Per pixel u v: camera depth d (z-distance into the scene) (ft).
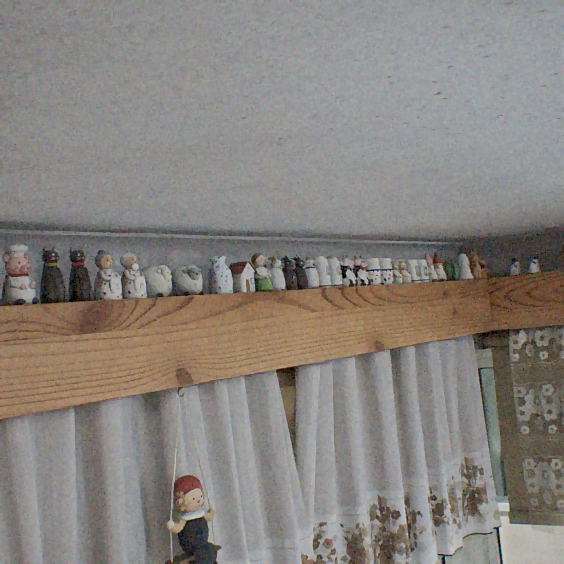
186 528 4.235
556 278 7.216
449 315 6.864
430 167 3.469
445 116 2.556
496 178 3.986
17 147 2.379
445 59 1.961
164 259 5.009
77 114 2.101
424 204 4.707
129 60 1.733
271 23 1.605
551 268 7.747
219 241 5.272
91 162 2.682
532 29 1.807
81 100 1.983
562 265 7.690
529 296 7.351
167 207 3.811
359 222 5.287
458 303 7.024
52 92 1.897
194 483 4.296
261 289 4.992
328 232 5.711
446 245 7.817
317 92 2.131
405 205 4.661
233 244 5.428
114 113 2.128
